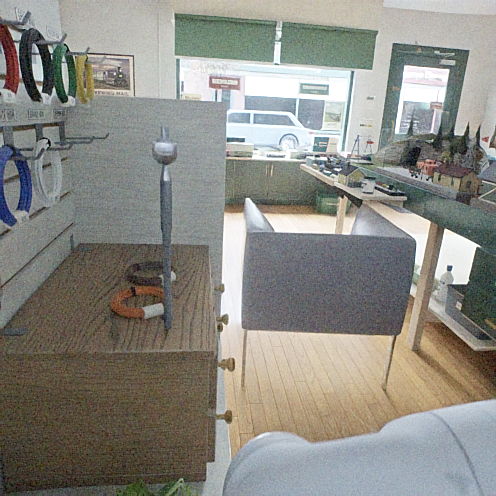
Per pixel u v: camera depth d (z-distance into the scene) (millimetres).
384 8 5372
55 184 674
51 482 630
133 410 602
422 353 2152
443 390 1858
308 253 1596
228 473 230
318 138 5447
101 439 613
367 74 5629
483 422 215
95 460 625
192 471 653
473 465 198
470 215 1569
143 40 5185
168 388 596
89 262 875
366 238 1592
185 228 1014
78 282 774
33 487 629
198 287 779
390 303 1669
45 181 777
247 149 5340
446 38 5584
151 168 958
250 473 189
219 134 949
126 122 918
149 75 5328
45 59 617
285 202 5557
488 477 195
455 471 196
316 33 4808
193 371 592
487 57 5731
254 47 4779
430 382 1912
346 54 4917
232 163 5244
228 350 2079
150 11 5084
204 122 937
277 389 1806
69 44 5102
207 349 579
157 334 610
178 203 992
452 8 5278
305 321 1692
